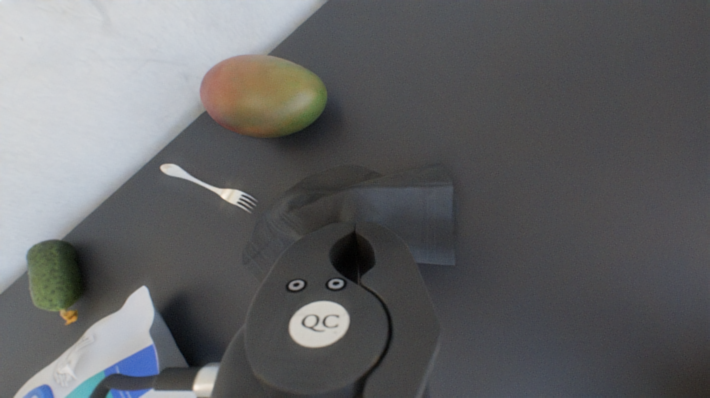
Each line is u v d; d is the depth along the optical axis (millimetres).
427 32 281
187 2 302
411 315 75
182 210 337
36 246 354
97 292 352
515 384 181
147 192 371
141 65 328
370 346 66
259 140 323
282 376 59
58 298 330
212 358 267
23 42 256
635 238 180
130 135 394
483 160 227
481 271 206
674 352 160
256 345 67
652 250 175
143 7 285
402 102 269
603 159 198
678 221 175
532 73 232
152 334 263
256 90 219
